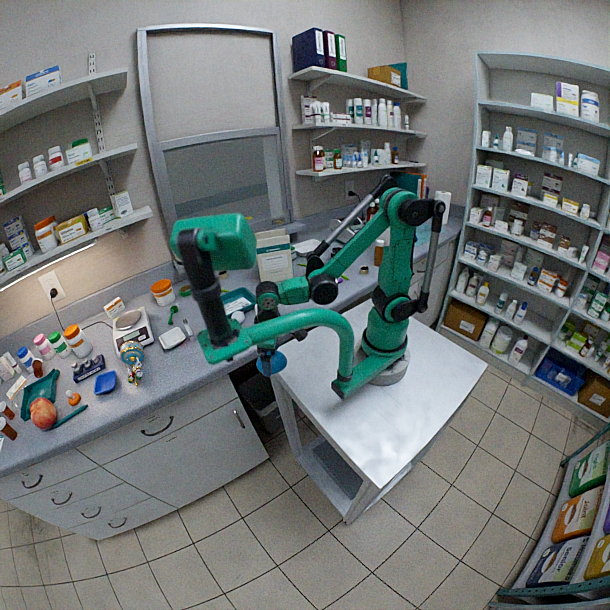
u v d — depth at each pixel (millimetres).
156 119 743
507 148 994
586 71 419
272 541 776
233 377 1543
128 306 908
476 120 1023
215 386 681
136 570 512
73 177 627
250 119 982
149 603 371
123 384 569
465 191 1523
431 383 543
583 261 866
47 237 529
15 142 402
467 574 481
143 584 456
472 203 1336
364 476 398
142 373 608
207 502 928
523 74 803
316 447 999
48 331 711
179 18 564
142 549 628
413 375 572
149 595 412
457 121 1330
